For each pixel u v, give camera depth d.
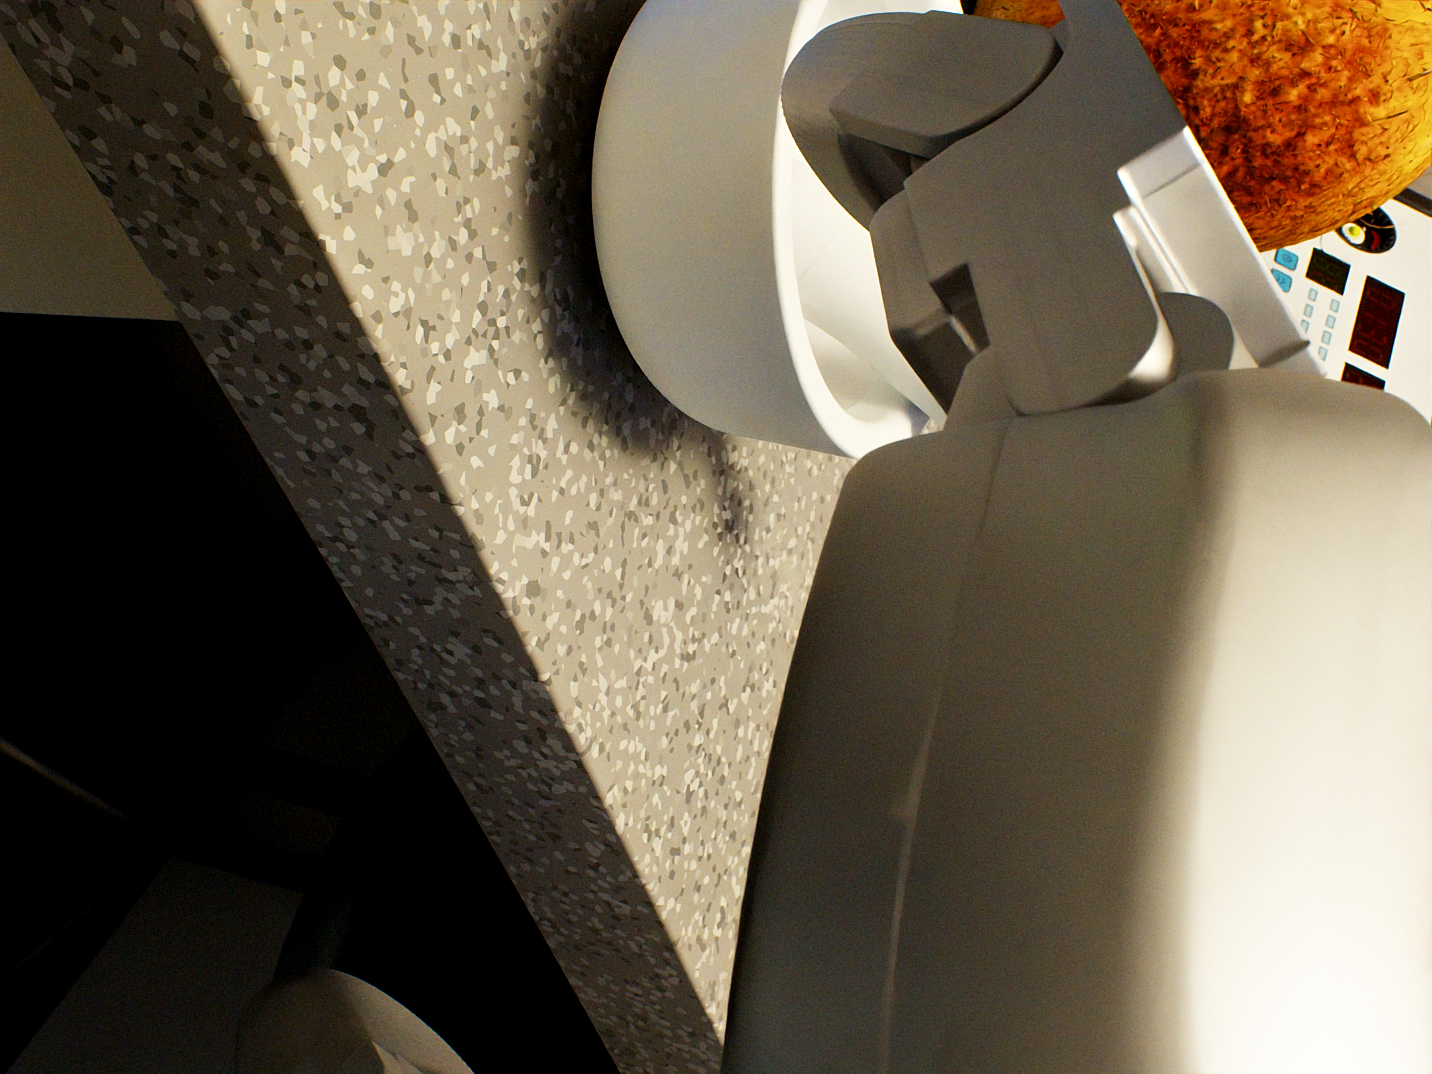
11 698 0.859
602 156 0.295
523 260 0.299
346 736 1.305
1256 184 0.435
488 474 0.295
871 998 0.087
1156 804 0.083
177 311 0.280
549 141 0.303
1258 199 0.439
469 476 0.290
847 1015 0.088
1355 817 0.087
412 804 0.713
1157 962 0.079
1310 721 0.088
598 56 0.316
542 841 0.363
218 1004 1.146
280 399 0.286
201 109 0.244
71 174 0.331
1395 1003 0.084
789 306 0.280
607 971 0.395
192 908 1.216
